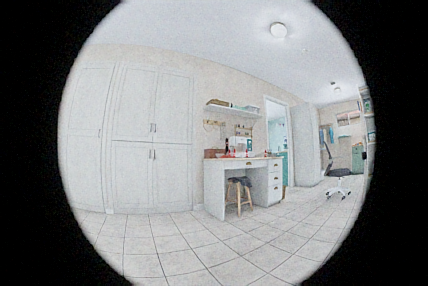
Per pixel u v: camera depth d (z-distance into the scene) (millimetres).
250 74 2996
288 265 684
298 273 556
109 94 1627
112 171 1560
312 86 3216
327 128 4528
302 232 1108
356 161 3018
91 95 1475
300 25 1454
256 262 810
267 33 1773
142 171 1774
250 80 2982
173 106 2092
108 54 1618
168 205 1875
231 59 2498
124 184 1627
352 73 2106
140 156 1786
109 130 1602
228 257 913
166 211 1865
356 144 3176
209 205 1952
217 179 1796
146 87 1912
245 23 1629
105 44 1575
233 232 1351
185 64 2272
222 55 2384
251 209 1966
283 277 571
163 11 1340
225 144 2475
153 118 1921
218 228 1460
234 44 2090
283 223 1417
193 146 2180
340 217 1099
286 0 1089
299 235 1068
